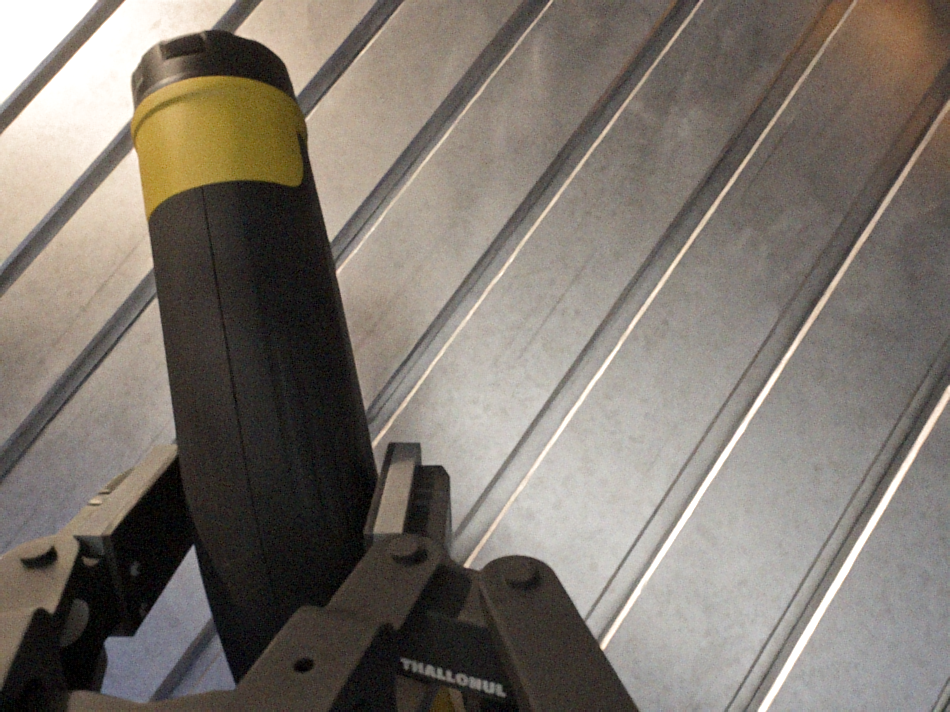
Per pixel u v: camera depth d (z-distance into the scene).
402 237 0.287
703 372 0.266
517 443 0.264
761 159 0.286
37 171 0.304
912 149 0.296
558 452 0.262
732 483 0.256
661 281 0.277
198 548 0.140
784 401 0.262
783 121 0.289
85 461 0.272
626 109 0.295
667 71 0.298
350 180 0.294
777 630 0.255
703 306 0.272
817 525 0.251
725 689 0.240
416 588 0.106
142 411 0.275
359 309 0.280
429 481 0.145
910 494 0.252
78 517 0.135
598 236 0.282
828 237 0.276
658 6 0.306
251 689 0.082
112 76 0.313
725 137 0.289
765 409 0.262
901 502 0.251
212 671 0.251
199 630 0.254
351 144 0.298
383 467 0.143
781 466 0.257
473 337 0.275
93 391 0.278
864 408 0.260
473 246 0.284
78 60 0.316
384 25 0.313
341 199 0.292
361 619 0.093
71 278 0.291
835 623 0.243
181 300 0.146
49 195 0.300
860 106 0.289
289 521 0.134
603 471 0.260
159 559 0.140
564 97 0.298
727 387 0.265
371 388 0.272
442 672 0.112
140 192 0.298
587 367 0.282
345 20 0.313
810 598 0.257
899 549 0.248
